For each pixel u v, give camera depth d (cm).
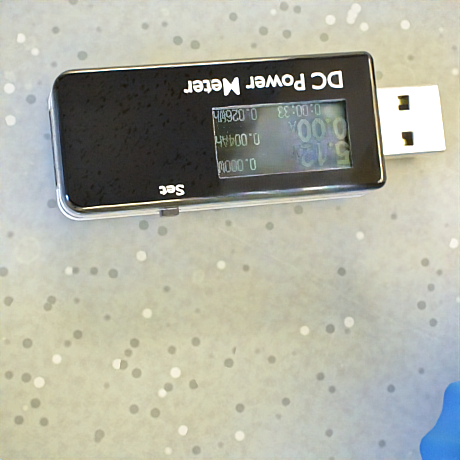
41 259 21.5
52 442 21.3
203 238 22.1
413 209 22.8
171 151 20.7
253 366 22.0
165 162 20.7
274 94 21.2
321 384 22.2
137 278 21.8
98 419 21.5
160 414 21.7
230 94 21.0
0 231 21.4
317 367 22.2
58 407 21.3
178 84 20.9
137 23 22.2
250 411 21.9
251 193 20.9
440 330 22.7
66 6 22.0
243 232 22.2
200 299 22.0
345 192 21.4
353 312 22.4
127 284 21.7
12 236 21.5
